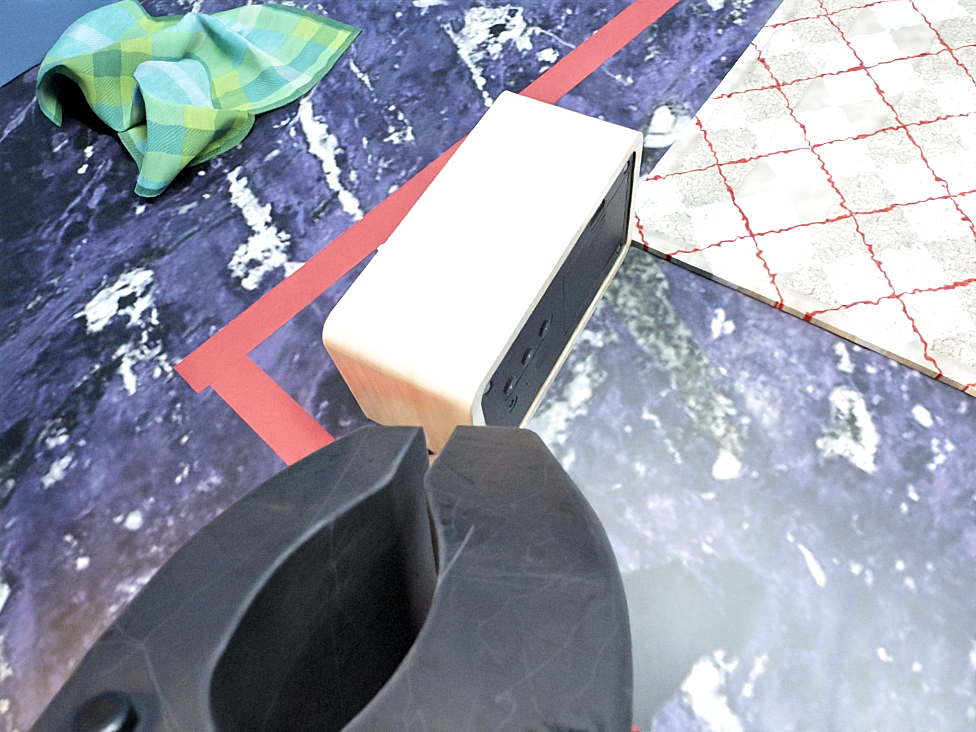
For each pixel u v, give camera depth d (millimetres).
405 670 79
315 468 123
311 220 338
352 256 325
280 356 301
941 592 233
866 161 322
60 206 358
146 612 89
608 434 270
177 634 86
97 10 400
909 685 220
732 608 236
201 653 83
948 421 261
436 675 78
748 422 268
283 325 309
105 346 312
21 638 251
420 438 140
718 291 298
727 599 237
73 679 81
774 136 334
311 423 284
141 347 310
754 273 297
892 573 237
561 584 90
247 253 332
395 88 381
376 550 119
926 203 307
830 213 309
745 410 271
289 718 102
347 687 119
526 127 256
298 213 341
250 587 92
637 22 390
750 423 268
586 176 242
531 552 96
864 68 352
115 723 73
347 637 116
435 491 113
